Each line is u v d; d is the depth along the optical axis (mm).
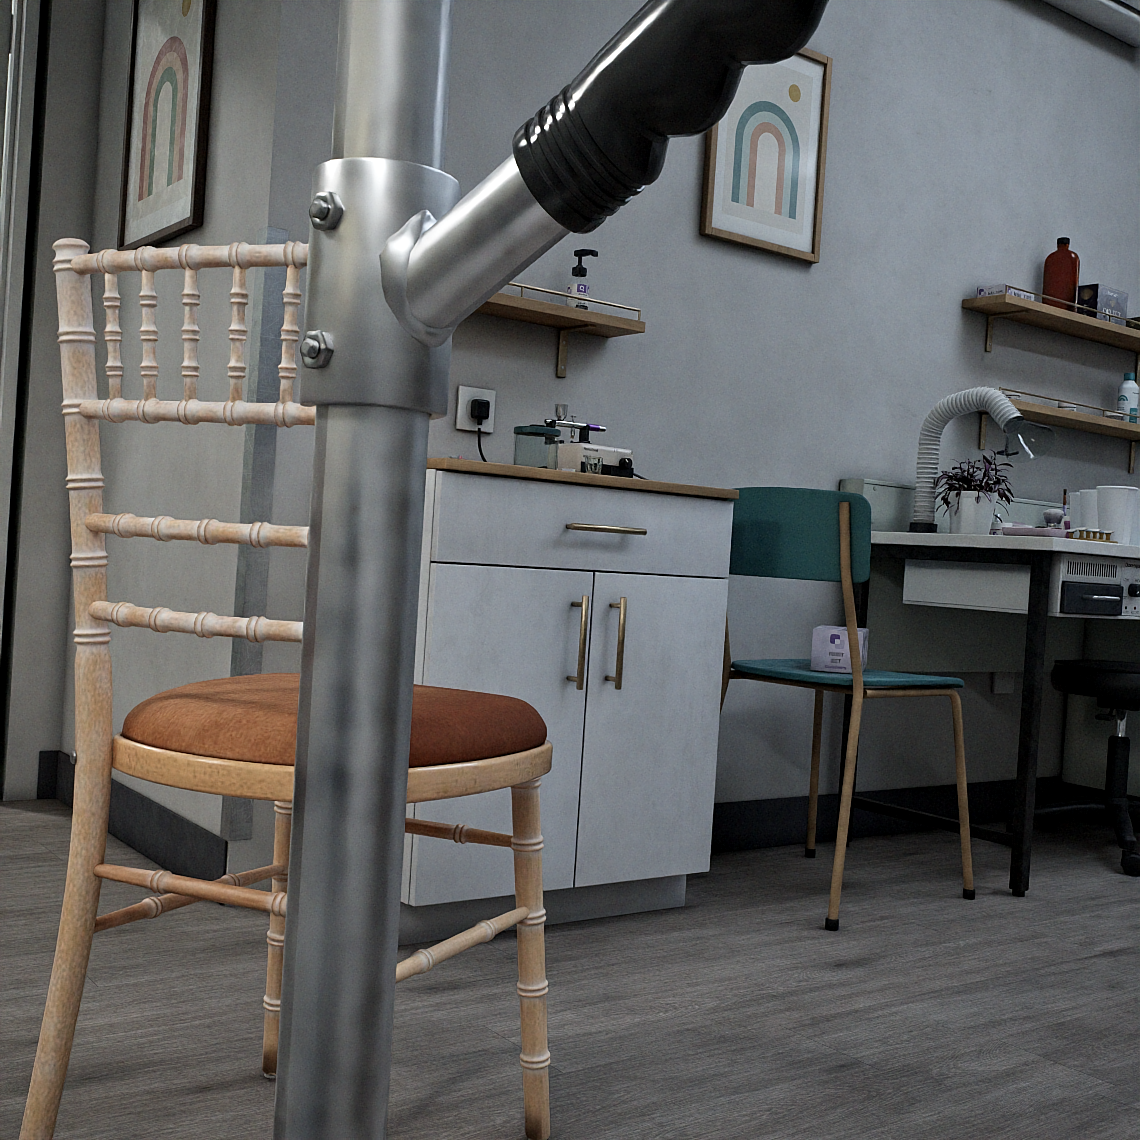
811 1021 1959
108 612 1232
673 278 2908
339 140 358
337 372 350
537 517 2244
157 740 1236
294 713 1215
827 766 3271
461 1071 1687
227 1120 1503
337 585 354
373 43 353
